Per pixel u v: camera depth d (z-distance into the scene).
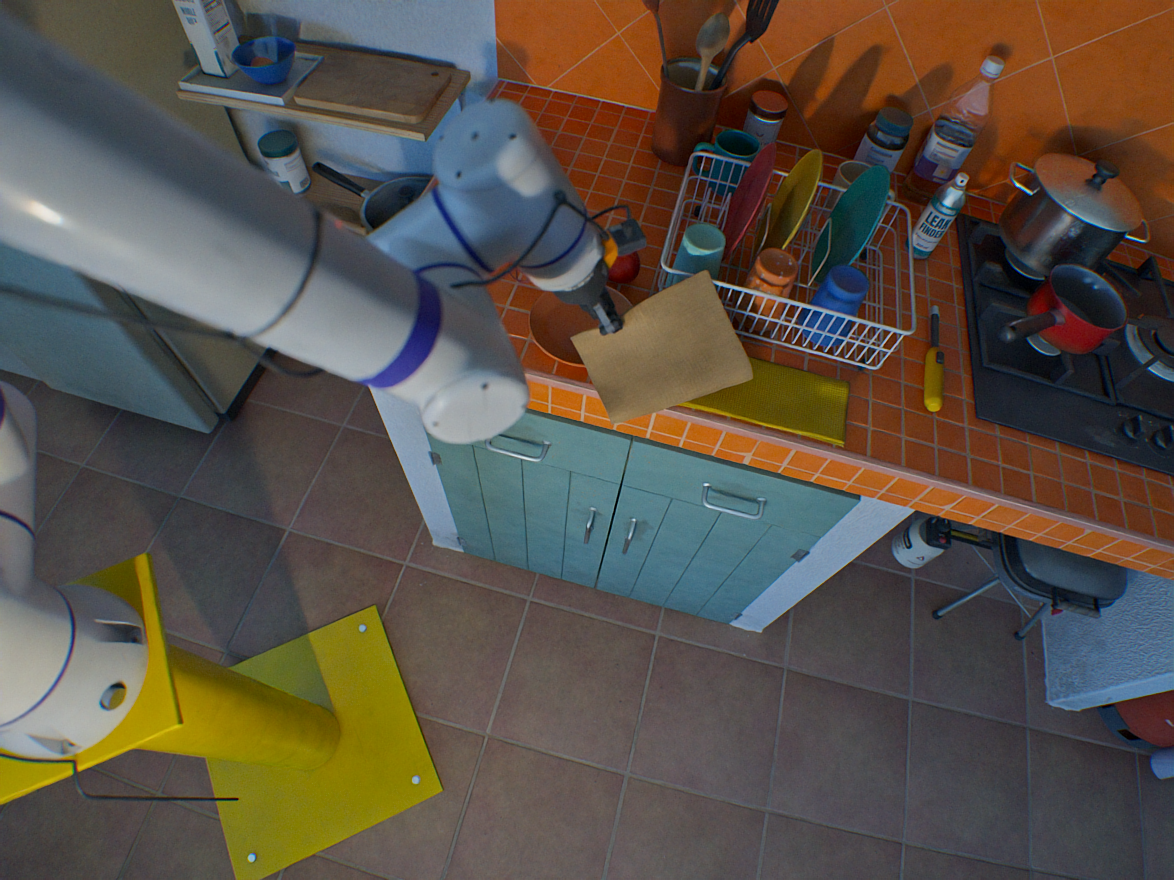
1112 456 0.908
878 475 0.887
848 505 0.967
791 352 0.959
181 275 0.318
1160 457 0.914
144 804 1.353
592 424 0.966
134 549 1.646
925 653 1.685
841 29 1.022
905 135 1.062
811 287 1.007
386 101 1.171
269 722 1.073
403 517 1.761
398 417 1.141
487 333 0.522
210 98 1.184
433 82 1.214
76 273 1.167
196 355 1.585
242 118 1.514
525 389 0.537
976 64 1.005
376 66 1.232
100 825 1.320
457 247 0.570
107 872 1.275
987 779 1.530
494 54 1.232
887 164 1.104
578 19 1.124
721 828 1.440
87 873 1.269
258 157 1.619
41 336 1.450
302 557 1.679
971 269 1.074
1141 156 1.040
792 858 1.417
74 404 1.849
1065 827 1.480
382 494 1.789
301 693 1.499
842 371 0.949
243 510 1.730
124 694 0.647
